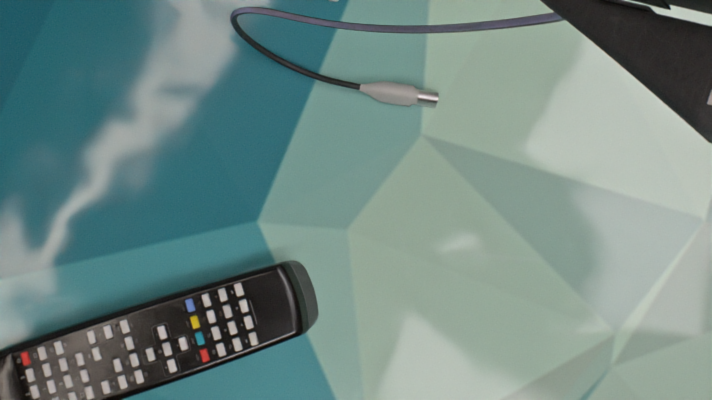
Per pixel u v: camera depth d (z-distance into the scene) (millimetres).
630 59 465
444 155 923
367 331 907
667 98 456
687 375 916
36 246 900
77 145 909
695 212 929
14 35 914
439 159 922
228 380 898
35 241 900
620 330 917
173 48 920
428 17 933
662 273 923
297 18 805
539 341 913
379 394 903
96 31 918
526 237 920
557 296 917
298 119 920
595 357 914
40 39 915
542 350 912
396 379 904
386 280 911
